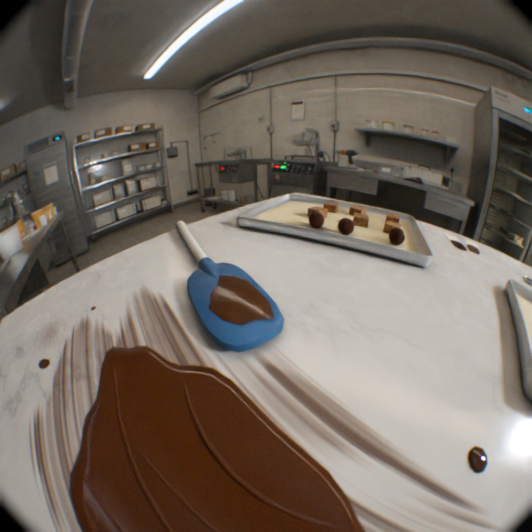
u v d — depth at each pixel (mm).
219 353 125
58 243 1975
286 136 2757
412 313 147
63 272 1925
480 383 75
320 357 121
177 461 62
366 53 1418
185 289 186
